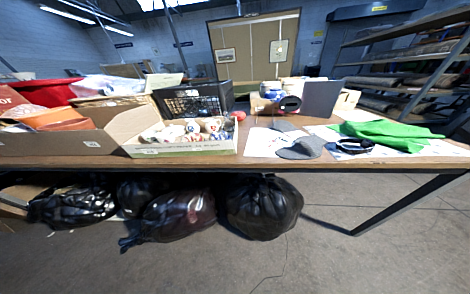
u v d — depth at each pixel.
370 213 0.737
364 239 0.632
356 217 0.724
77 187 0.779
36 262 0.660
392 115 1.734
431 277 0.506
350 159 0.296
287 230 0.632
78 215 0.689
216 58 2.783
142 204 0.707
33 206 0.625
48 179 0.908
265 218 0.557
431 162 0.266
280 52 2.623
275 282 0.528
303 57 6.898
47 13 5.571
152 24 6.490
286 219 0.557
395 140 0.317
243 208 0.572
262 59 2.748
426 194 0.358
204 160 0.340
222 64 2.871
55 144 0.389
